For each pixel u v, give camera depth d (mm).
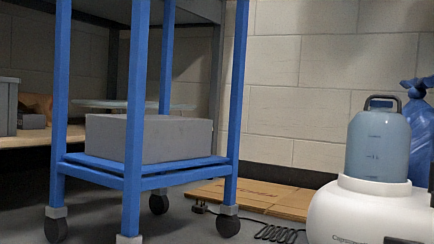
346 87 1612
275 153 1770
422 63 1475
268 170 1786
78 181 1631
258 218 1277
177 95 2019
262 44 1784
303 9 1688
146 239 1028
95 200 1364
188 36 1976
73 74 1984
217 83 1792
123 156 874
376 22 1548
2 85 969
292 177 1732
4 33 1650
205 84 1936
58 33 920
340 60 1620
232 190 1064
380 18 1541
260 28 1786
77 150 2048
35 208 1230
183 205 1373
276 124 1764
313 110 1681
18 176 1652
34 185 1518
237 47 1040
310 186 1695
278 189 1614
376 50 1552
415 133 1198
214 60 1794
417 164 1180
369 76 1567
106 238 1017
